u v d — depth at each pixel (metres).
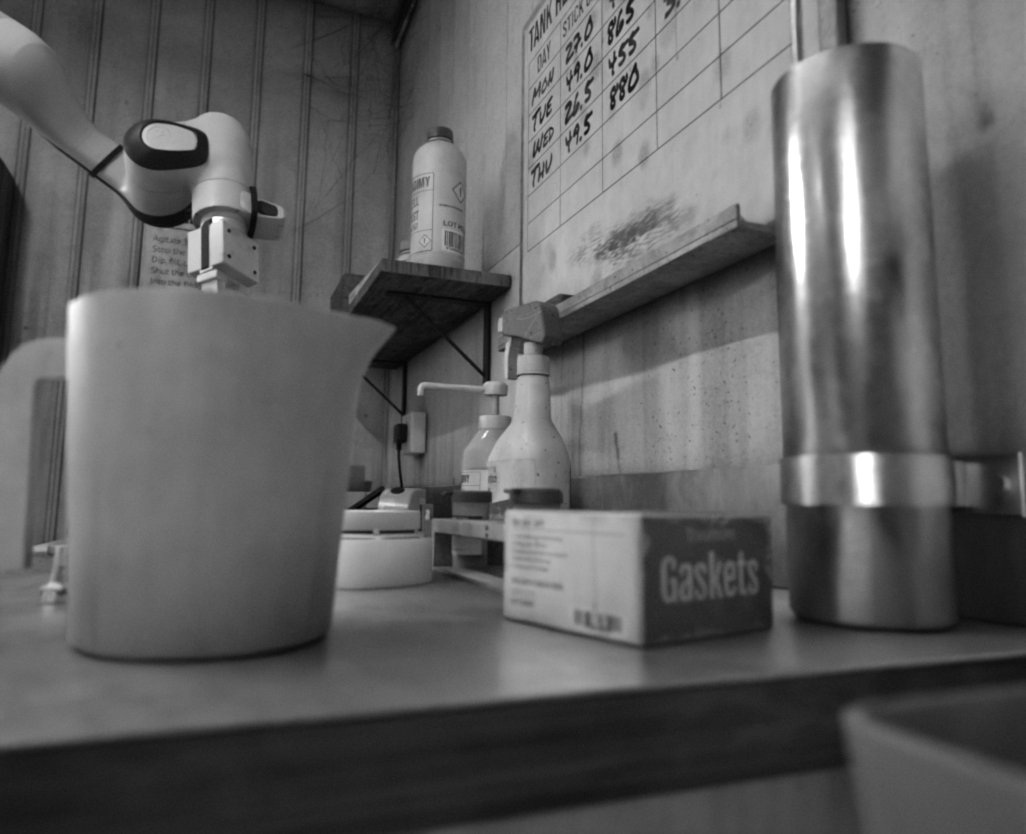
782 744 0.261
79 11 1.721
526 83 1.065
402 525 0.530
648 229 0.730
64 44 1.700
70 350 0.291
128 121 1.732
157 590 0.265
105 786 0.185
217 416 0.272
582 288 0.858
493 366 1.165
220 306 0.274
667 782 0.243
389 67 1.992
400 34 1.938
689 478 0.643
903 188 0.377
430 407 1.498
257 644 0.277
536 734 0.228
